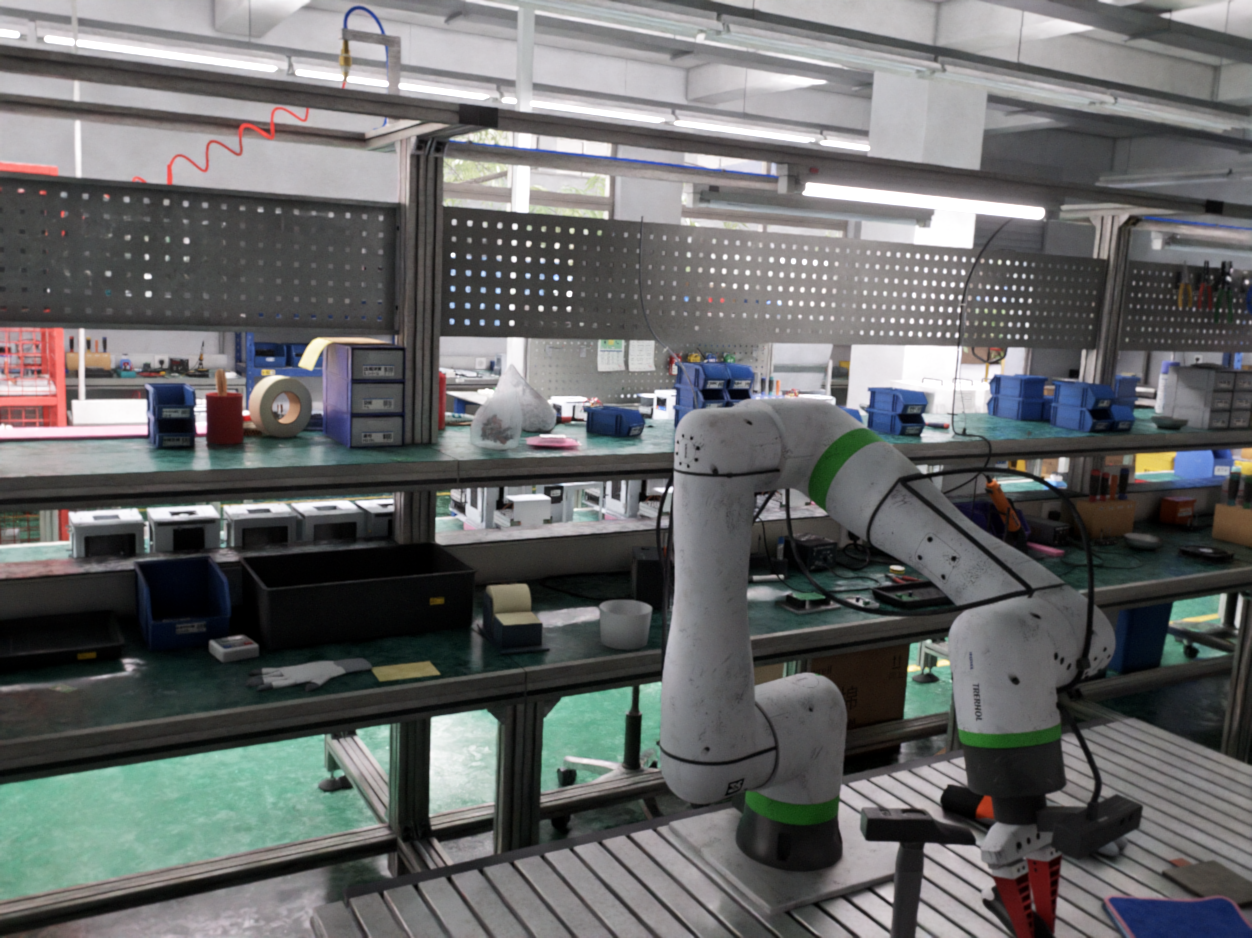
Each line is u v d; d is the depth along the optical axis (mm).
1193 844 1710
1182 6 5621
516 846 2157
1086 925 1473
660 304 2865
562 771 3395
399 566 2519
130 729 1768
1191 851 1688
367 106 2100
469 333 2623
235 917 2641
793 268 3053
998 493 3110
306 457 2314
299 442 2505
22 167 4389
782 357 6505
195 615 2324
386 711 1977
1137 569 3163
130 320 2306
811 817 1551
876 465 1416
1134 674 4185
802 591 2732
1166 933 1452
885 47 5177
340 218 2482
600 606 2299
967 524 1355
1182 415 3795
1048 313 3577
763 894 1487
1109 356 3715
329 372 2580
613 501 3403
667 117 7319
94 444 2345
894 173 2751
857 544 3022
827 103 9935
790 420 1442
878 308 3225
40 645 2103
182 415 2346
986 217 11003
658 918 1440
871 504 1401
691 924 1430
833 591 2764
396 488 2316
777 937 1420
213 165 7537
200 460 2219
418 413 2564
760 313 3023
